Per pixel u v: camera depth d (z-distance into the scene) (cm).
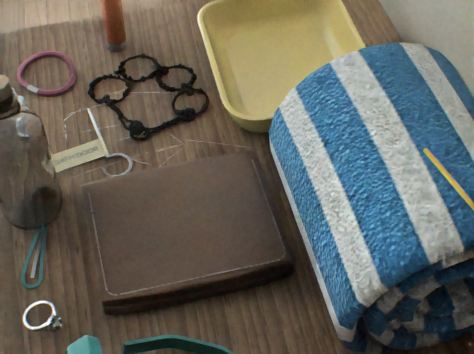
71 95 55.1
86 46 58.5
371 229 36.7
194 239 44.7
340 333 38.4
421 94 40.4
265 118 49.8
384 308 37.1
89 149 51.4
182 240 44.7
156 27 59.9
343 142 39.8
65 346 42.2
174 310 43.8
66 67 57.0
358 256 36.7
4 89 40.9
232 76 55.3
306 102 42.7
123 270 43.4
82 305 44.0
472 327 41.9
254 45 57.6
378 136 39.0
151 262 43.7
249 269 43.4
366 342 40.5
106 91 55.3
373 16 60.6
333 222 38.7
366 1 61.9
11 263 45.8
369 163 38.4
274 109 53.2
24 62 56.9
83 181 49.9
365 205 37.4
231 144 51.9
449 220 35.2
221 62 55.8
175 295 43.0
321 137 41.0
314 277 45.1
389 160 38.0
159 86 55.3
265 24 58.9
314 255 40.4
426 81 41.2
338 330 38.4
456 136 38.5
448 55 55.1
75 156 51.1
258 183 47.4
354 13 60.8
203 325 43.1
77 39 59.1
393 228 36.0
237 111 50.2
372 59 42.2
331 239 38.6
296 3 59.0
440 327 40.5
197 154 51.3
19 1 190.7
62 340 42.5
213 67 52.9
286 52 57.0
